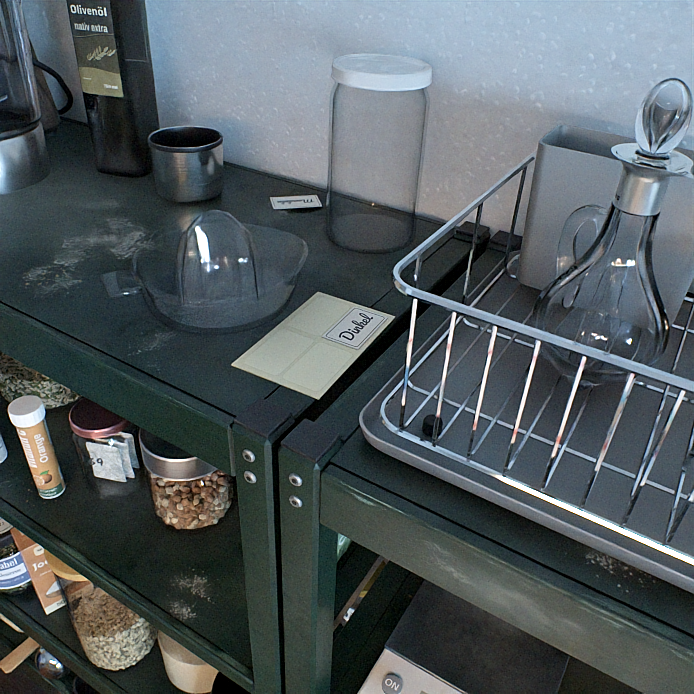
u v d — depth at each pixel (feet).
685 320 1.689
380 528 1.182
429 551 1.139
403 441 1.268
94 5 1.997
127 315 1.600
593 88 1.746
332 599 1.542
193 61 2.422
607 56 1.690
